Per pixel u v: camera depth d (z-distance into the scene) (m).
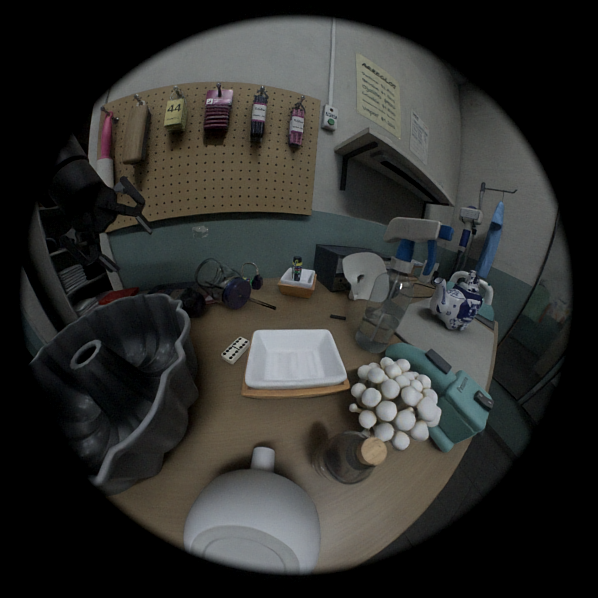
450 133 0.354
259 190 0.344
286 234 0.451
